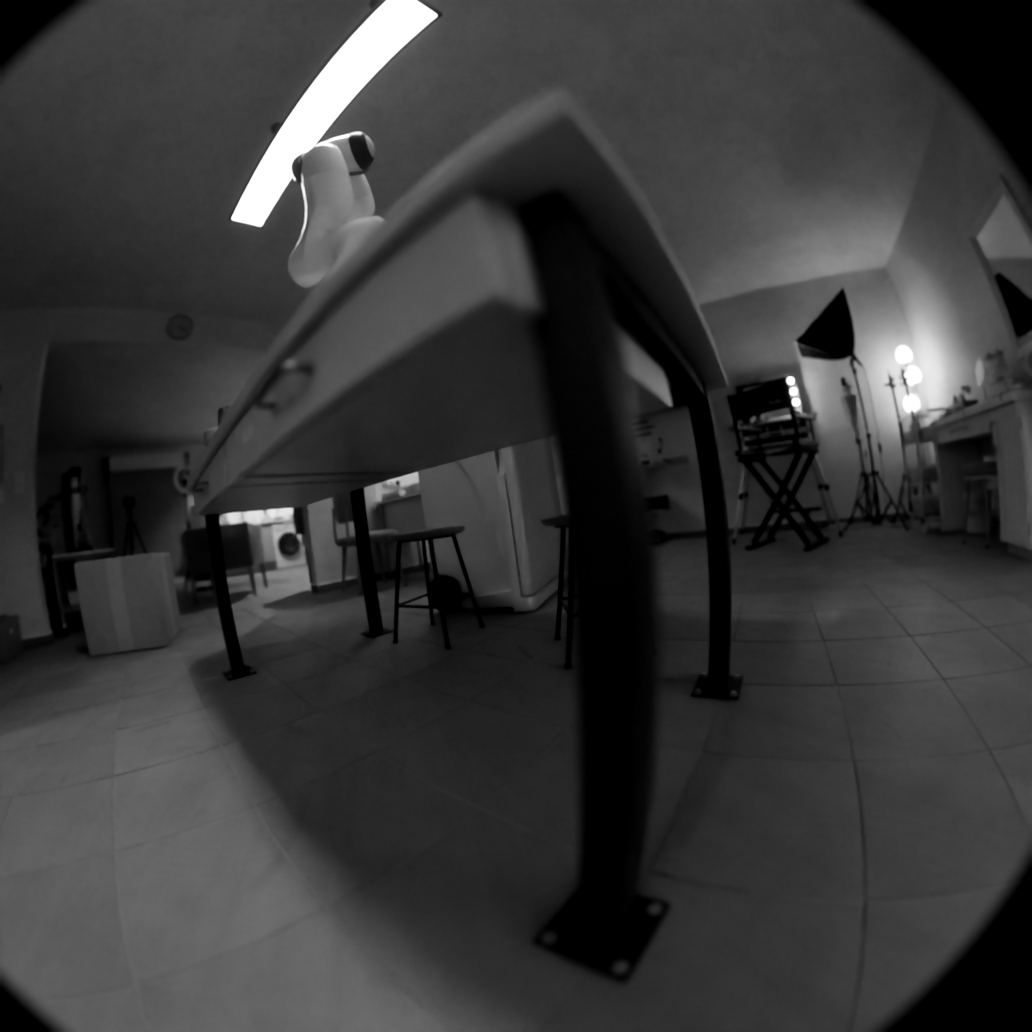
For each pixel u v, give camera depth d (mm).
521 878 366
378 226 266
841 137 714
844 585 1134
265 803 531
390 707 956
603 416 222
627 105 1053
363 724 864
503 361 324
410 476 4035
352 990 190
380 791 592
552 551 2164
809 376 2581
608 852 235
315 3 420
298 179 627
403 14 404
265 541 6235
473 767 655
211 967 172
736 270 2484
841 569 1348
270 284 2334
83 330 1665
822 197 1273
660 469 3822
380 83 920
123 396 3216
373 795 580
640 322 377
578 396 232
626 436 226
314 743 769
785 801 350
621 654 228
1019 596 344
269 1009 140
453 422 526
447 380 358
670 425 3683
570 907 298
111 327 1842
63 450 3910
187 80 554
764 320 2780
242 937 234
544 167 192
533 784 577
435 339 270
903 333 1754
